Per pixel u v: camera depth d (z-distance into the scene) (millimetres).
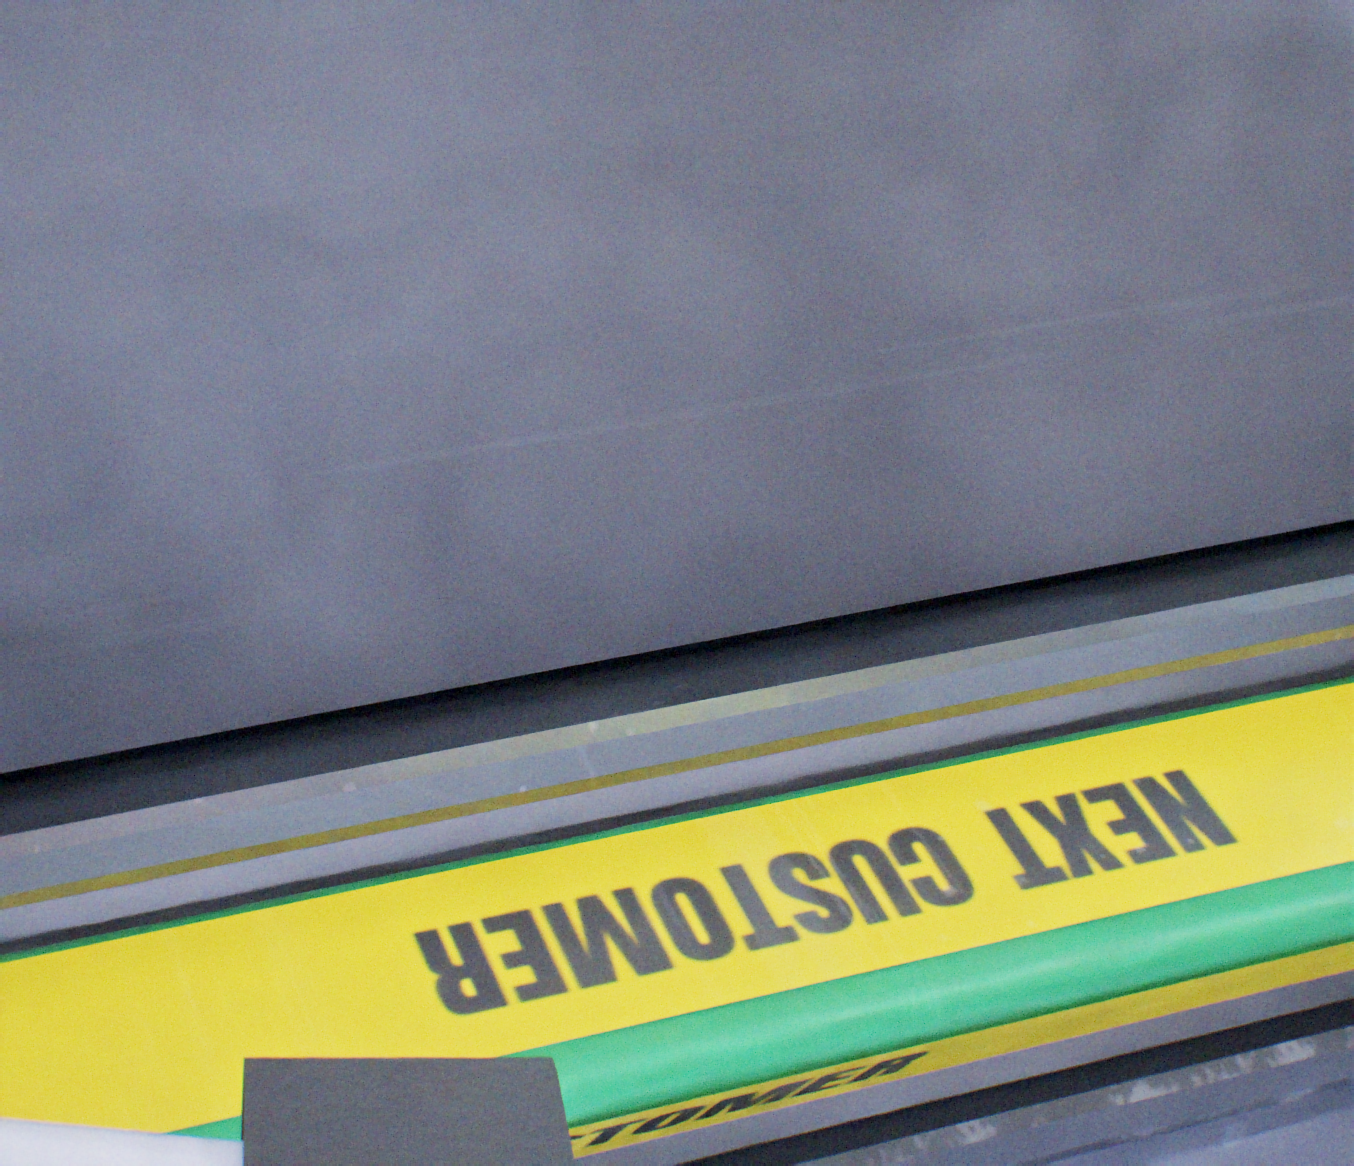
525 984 331
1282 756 370
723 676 359
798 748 353
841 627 380
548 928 338
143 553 347
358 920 337
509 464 360
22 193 337
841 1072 344
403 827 337
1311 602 372
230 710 352
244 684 353
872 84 370
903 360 376
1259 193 390
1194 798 363
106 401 343
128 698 348
